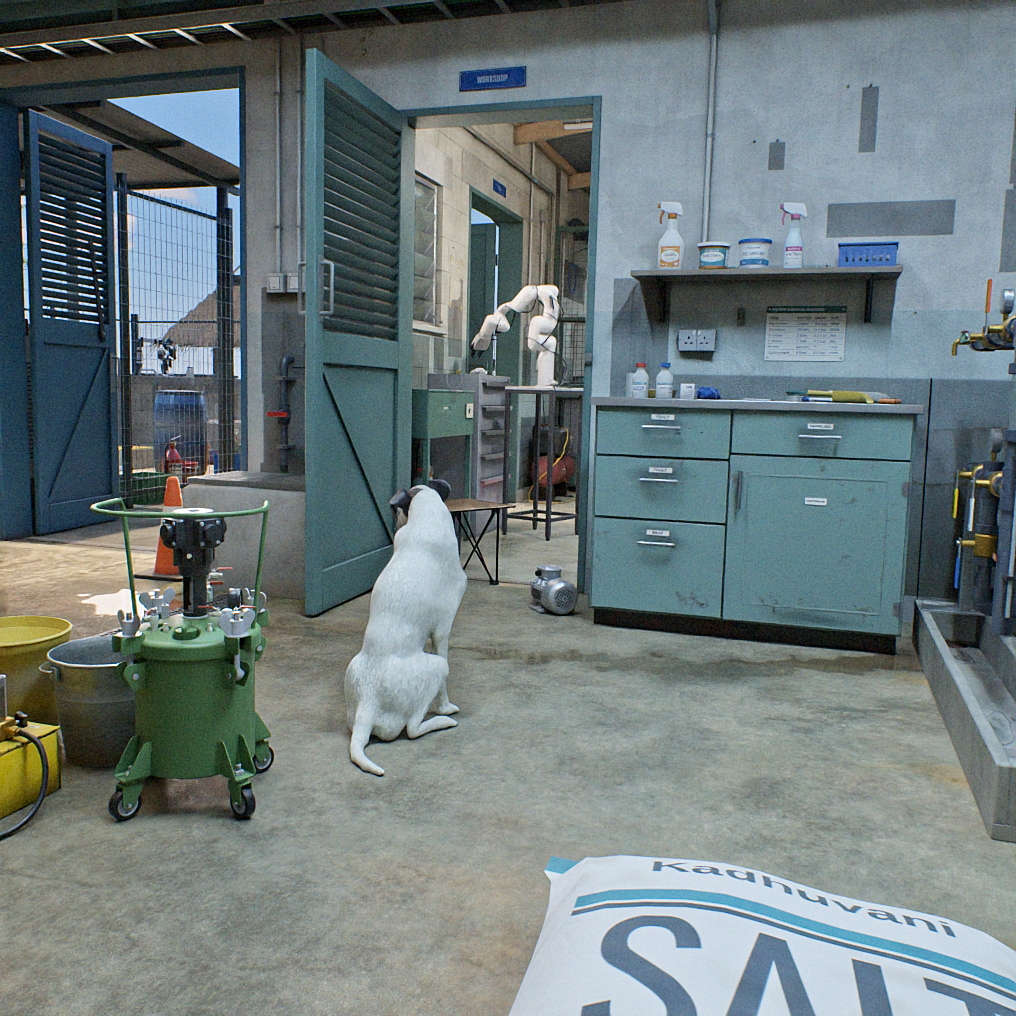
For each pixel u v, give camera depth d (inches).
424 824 75.21
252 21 164.30
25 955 56.76
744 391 152.74
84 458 224.23
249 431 181.76
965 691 92.64
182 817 75.37
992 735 80.50
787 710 105.03
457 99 162.58
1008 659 110.14
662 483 134.74
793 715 103.41
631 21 152.42
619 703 105.98
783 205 141.88
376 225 155.60
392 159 160.53
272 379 179.09
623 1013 20.45
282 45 171.62
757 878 27.28
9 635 96.30
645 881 26.71
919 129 141.21
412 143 172.04
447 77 162.74
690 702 106.94
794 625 131.04
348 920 61.36
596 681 113.91
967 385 142.66
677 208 146.78
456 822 75.70
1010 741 93.18
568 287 343.71
